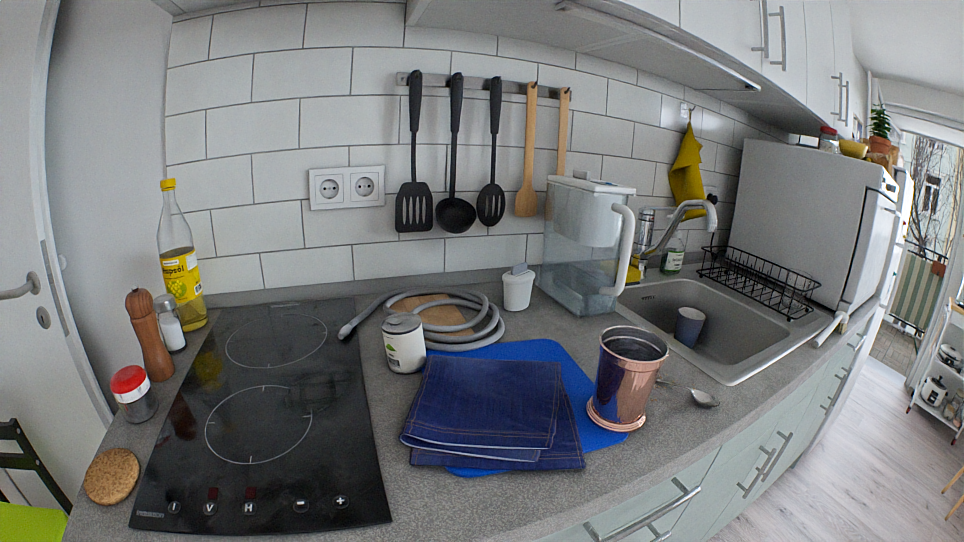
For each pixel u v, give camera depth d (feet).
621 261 2.022
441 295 2.482
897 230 2.652
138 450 0.864
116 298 1.747
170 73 1.469
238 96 1.747
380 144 2.237
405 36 2.024
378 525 0.895
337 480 1.014
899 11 2.101
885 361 6.401
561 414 1.397
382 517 0.910
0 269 0.815
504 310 2.348
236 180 1.927
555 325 2.186
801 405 2.324
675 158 3.202
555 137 2.674
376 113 2.148
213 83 1.639
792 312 2.494
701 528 2.355
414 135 2.196
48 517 0.873
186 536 0.649
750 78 2.106
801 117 2.744
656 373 1.235
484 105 2.392
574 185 2.144
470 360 1.659
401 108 2.197
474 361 1.655
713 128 3.285
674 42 1.787
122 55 1.237
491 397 1.465
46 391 1.194
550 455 1.188
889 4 2.150
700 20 1.593
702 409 1.436
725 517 2.680
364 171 2.226
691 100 3.052
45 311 1.119
